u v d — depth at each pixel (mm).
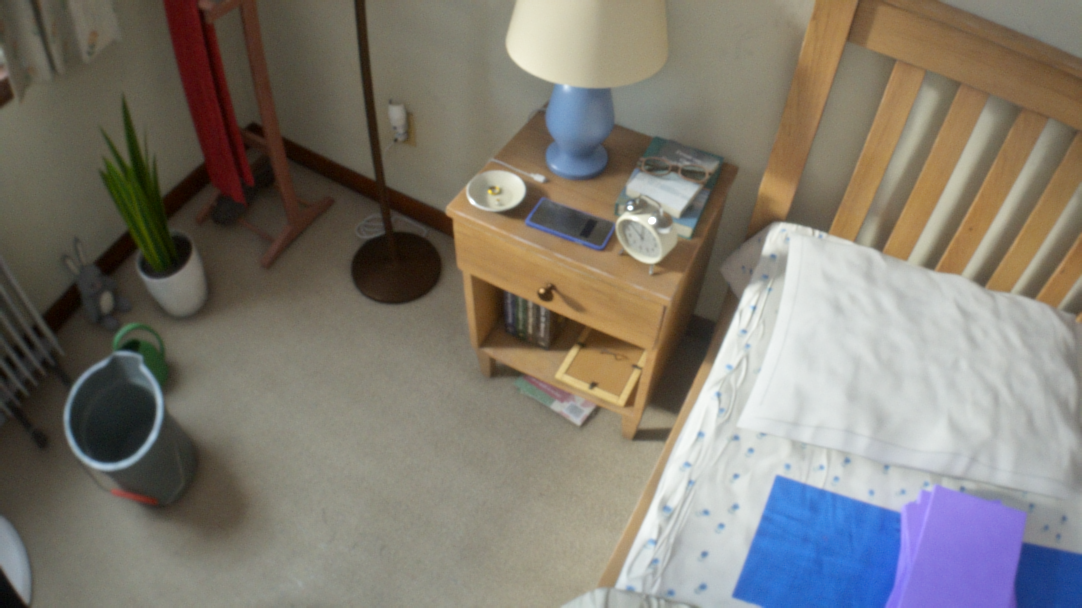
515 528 1387
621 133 1525
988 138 1267
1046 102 1109
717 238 1666
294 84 1944
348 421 1506
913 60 1167
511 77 1610
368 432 1497
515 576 1294
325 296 1779
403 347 1709
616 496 1494
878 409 960
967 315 1104
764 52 1346
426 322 1785
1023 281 1417
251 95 2076
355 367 1630
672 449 1199
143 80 1608
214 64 1441
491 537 1358
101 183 1534
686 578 826
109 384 1190
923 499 908
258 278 1770
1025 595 813
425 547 1303
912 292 1138
